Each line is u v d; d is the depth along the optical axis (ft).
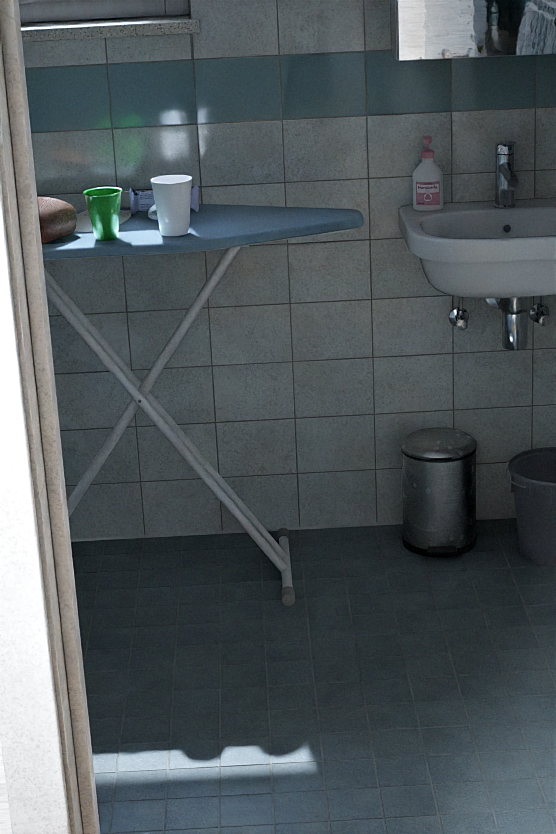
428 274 11.557
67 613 5.219
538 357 12.825
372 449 13.060
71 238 11.212
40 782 5.221
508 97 12.086
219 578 12.465
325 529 13.255
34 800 5.245
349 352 12.762
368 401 12.912
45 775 5.213
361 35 11.891
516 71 12.019
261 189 12.278
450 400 12.931
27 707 5.121
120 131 12.089
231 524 13.256
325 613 11.817
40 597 4.985
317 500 13.204
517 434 13.053
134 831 9.296
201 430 12.957
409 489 12.582
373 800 9.485
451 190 12.330
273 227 11.245
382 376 12.841
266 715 10.472
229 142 12.143
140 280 12.501
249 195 12.292
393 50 11.729
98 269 12.460
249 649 11.342
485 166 12.267
